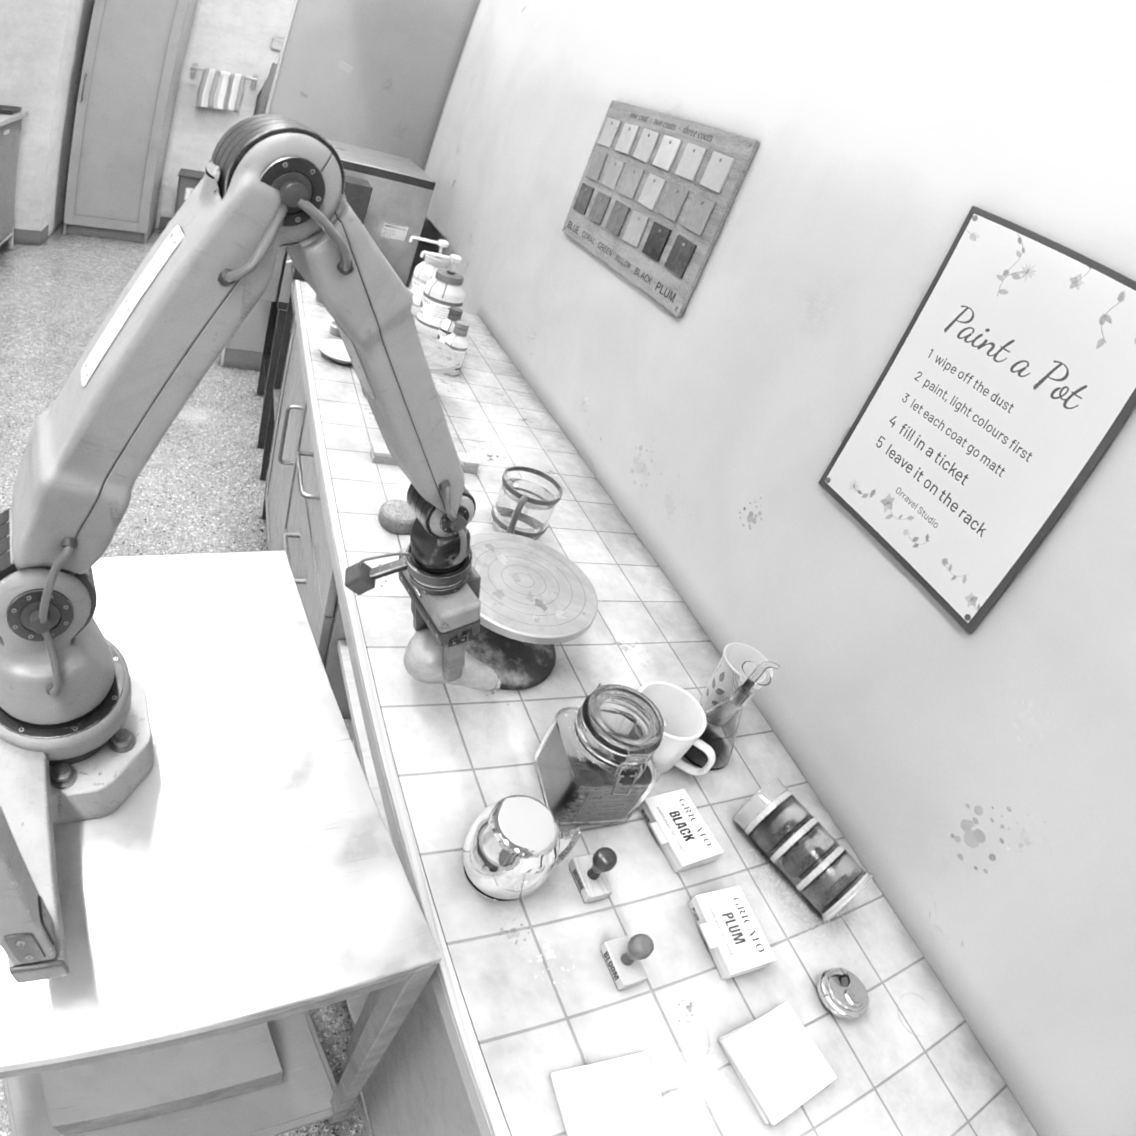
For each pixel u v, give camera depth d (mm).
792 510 1026
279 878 551
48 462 373
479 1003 559
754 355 1107
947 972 723
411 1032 734
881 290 885
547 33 1894
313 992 482
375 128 2756
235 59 4035
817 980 687
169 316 361
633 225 1402
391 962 528
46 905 374
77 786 491
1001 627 725
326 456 1197
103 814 518
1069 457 651
